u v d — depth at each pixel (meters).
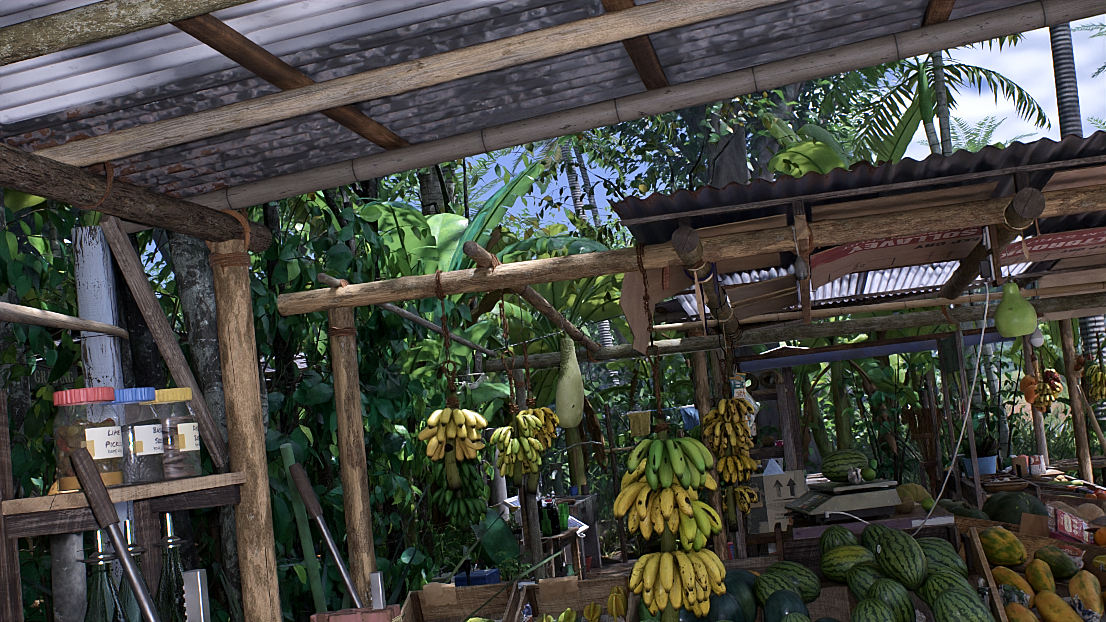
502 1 2.268
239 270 3.057
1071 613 4.326
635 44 2.592
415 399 8.579
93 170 2.856
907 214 4.366
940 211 4.347
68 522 1.989
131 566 1.812
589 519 14.295
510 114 3.091
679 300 6.322
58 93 2.309
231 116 2.407
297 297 4.664
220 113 2.411
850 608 4.867
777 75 2.871
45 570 5.688
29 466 6.268
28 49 1.853
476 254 4.408
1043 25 2.803
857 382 16.315
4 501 2.000
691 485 4.411
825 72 2.865
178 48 2.199
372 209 7.318
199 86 2.423
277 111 2.395
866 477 5.402
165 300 6.849
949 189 4.275
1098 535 5.190
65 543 4.753
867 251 5.286
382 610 2.527
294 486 5.159
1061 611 4.345
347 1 2.143
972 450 8.039
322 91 2.381
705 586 4.325
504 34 2.479
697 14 2.286
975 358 15.666
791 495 6.191
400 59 2.509
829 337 15.782
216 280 3.058
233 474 2.400
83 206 2.471
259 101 2.402
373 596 2.555
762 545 6.558
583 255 4.528
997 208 4.319
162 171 2.988
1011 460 10.315
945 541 4.897
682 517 4.349
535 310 18.632
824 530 5.278
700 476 4.441
